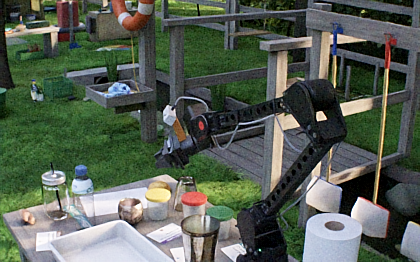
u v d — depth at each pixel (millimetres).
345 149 4344
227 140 4490
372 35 2387
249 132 4600
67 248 1468
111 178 3710
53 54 7652
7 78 5945
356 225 1171
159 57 7519
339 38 3264
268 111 1222
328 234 1137
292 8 8435
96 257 1457
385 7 5720
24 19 11961
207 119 1426
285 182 1213
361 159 4133
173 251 1499
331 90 1096
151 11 3838
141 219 1676
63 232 1589
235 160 4114
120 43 8746
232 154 4229
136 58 7542
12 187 3546
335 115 1110
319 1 6707
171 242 1548
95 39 8920
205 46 8360
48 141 4370
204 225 1350
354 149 4335
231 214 1543
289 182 1249
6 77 5931
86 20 8885
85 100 5531
